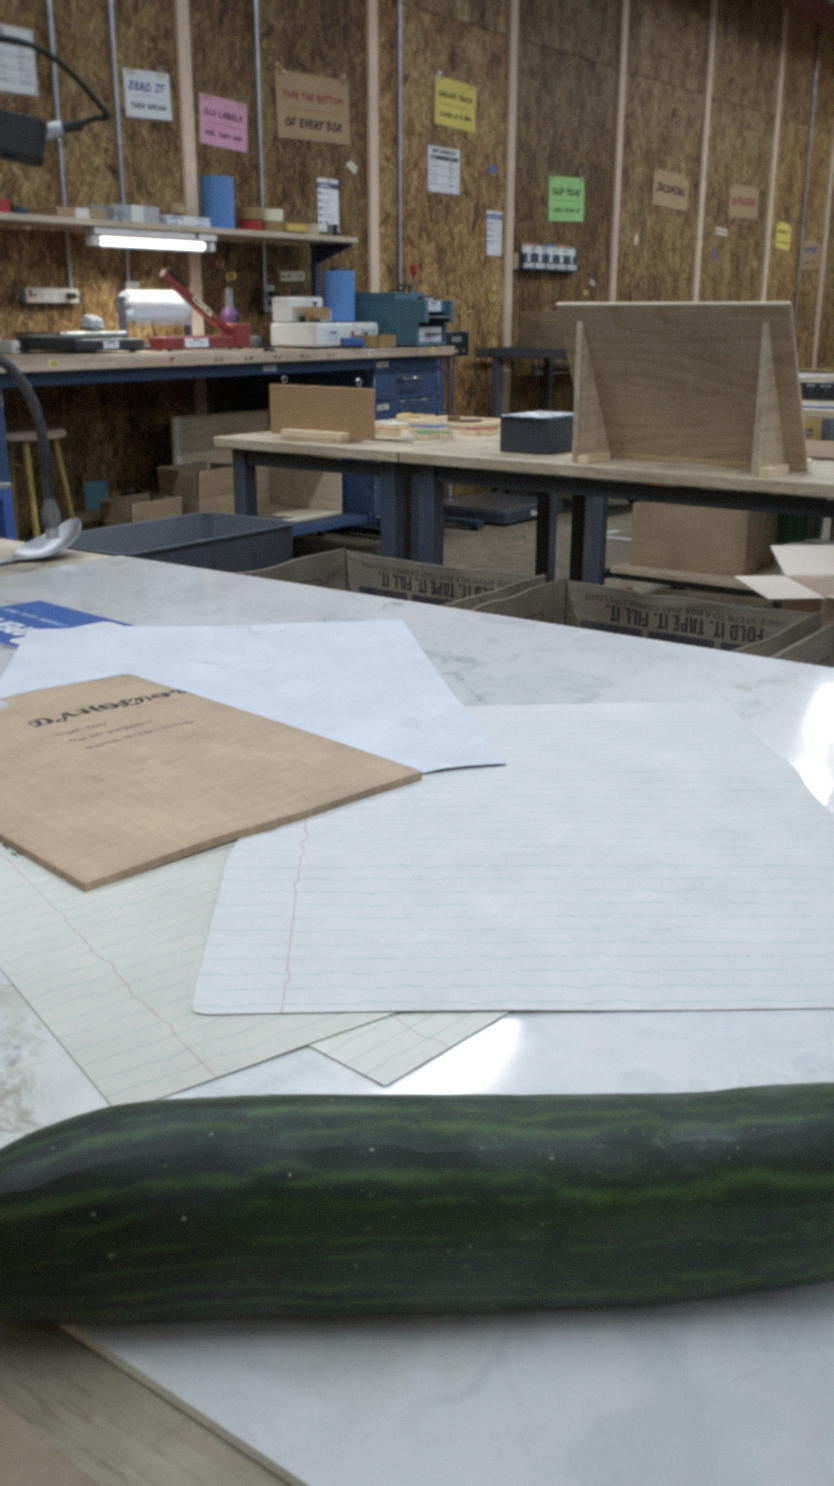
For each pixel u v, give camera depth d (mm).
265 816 462
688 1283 231
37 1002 346
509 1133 229
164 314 5120
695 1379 224
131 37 5064
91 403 5234
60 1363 232
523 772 510
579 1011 343
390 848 437
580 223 7895
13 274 4841
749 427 2419
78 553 1011
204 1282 223
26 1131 292
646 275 8663
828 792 500
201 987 351
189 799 478
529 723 582
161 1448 214
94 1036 330
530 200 7428
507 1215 224
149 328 5399
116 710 584
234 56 5494
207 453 5447
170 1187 222
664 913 395
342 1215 222
